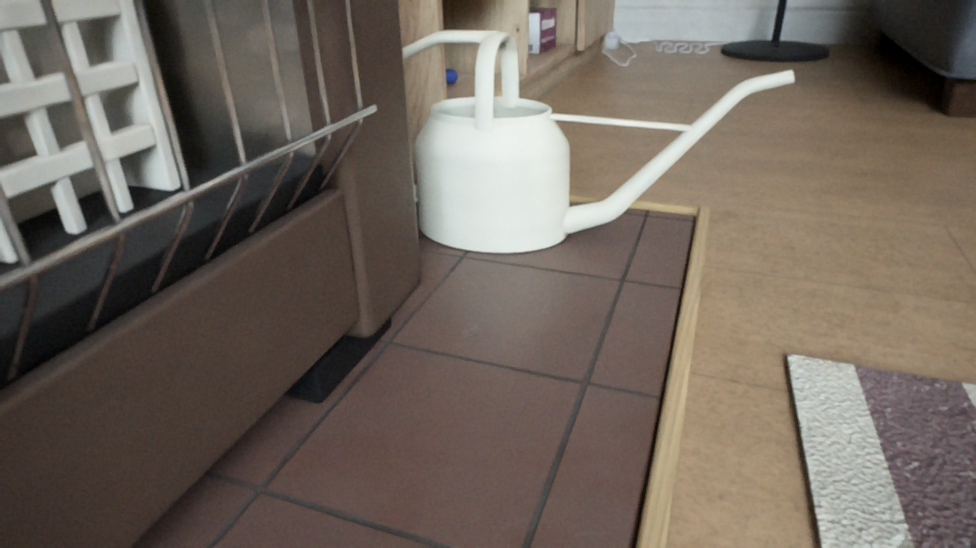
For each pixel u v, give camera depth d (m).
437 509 0.333
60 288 0.236
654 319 0.490
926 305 0.581
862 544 0.352
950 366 0.500
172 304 0.257
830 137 1.050
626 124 0.553
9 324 0.214
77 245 0.182
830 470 0.400
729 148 1.013
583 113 1.236
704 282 0.630
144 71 0.299
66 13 0.260
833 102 1.257
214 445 0.293
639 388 0.417
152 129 0.309
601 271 0.562
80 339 0.234
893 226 0.735
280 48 0.333
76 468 0.226
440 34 0.567
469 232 0.595
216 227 0.291
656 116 1.200
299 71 0.340
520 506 0.333
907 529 0.359
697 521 0.376
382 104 0.384
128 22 0.288
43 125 0.259
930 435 0.425
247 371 0.308
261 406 0.322
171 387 0.263
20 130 0.287
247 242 0.304
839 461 0.406
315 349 0.361
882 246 0.690
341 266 0.375
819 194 0.828
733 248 0.696
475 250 0.602
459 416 0.397
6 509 0.204
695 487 0.399
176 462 0.272
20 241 0.169
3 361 0.208
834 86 1.382
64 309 0.226
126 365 0.240
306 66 0.338
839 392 0.467
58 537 0.224
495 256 0.594
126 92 0.305
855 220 0.752
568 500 0.336
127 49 0.293
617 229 0.641
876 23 1.652
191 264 0.280
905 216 0.759
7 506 0.205
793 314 0.574
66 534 0.226
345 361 0.427
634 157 0.986
